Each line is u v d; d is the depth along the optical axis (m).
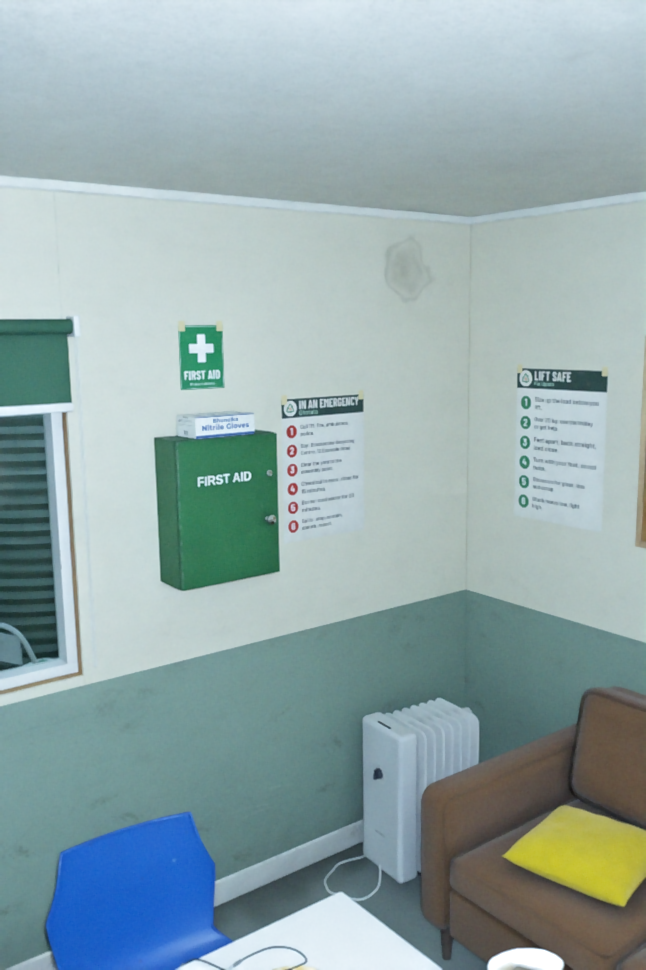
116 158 2.242
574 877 2.508
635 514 3.086
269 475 2.927
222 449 2.814
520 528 3.502
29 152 2.153
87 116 1.804
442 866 2.789
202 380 2.912
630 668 3.173
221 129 1.937
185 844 2.280
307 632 3.304
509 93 1.672
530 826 2.890
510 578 3.573
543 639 3.473
